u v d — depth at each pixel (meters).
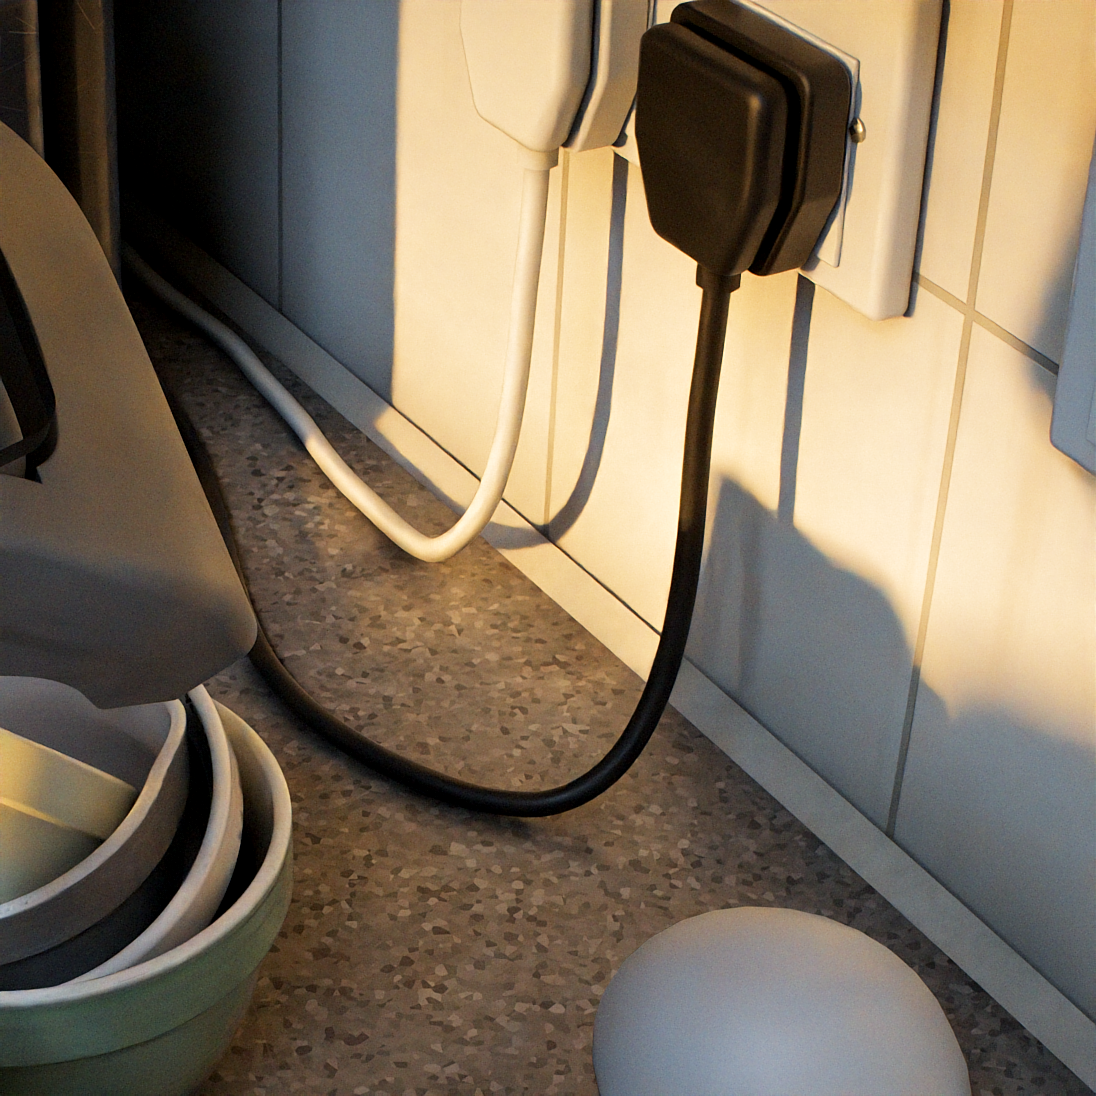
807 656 0.655
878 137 0.543
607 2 0.587
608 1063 0.546
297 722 0.692
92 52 0.695
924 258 0.562
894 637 0.620
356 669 0.710
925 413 0.581
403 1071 0.597
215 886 0.535
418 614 0.729
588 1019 0.610
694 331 0.649
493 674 0.709
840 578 0.631
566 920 0.635
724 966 0.533
